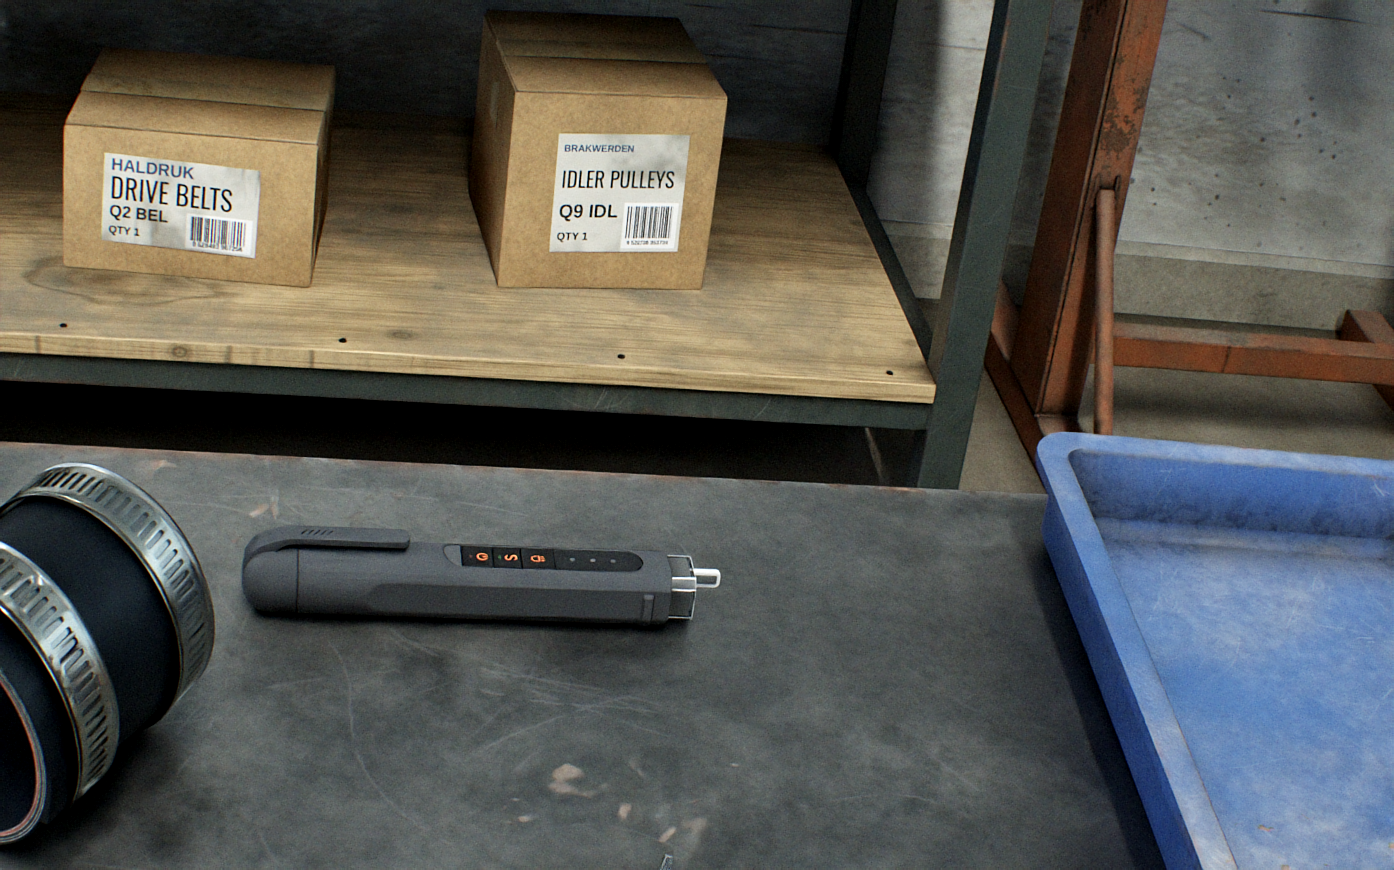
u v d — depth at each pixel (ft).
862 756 2.138
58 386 8.087
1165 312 10.089
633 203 7.633
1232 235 10.016
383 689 2.115
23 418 7.853
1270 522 2.575
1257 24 9.503
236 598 2.205
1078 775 2.160
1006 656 2.324
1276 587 2.502
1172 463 2.520
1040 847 2.054
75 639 1.758
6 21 8.638
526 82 7.376
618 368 7.297
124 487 1.899
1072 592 2.392
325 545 2.165
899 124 9.496
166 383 7.089
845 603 2.367
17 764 1.893
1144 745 2.121
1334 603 2.490
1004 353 9.122
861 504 2.552
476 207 8.127
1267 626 2.426
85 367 7.013
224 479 2.393
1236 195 9.915
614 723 2.125
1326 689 2.332
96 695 1.768
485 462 8.080
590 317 7.569
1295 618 2.449
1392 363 8.994
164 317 7.127
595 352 7.354
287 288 7.429
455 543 2.228
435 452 8.088
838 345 7.665
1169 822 2.033
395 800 1.976
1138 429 9.080
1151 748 2.029
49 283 7.216
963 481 8.484
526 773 2.039
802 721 2.173
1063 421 8.676
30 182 7.871
